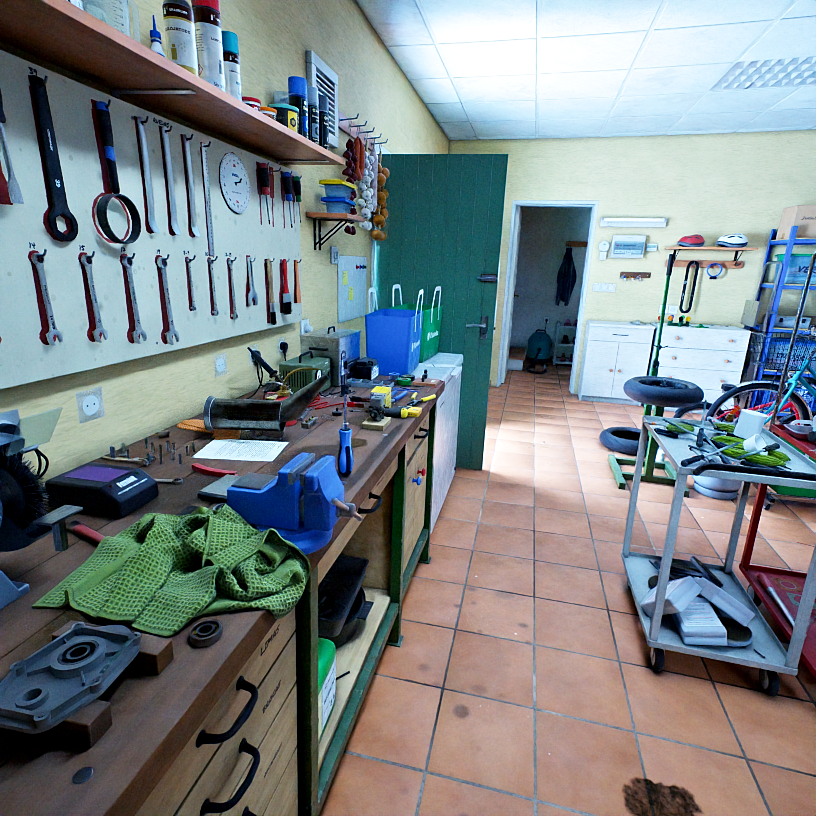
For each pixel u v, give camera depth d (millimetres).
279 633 974
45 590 816
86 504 1037
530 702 1771
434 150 4993
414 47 3282
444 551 2650
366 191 2911
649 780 1533
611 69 3565
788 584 2291
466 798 1456
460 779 1508
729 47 3190
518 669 1908
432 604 2241
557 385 6442
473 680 1850
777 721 1759
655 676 1911
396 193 3326
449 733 1644
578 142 5412
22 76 1046
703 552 2755
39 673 616
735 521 2280
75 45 1034
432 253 3377
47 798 518
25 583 809
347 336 2160
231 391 1926
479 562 2566
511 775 1524
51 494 1050
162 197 1433
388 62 3379
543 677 1878
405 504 1879
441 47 3267
